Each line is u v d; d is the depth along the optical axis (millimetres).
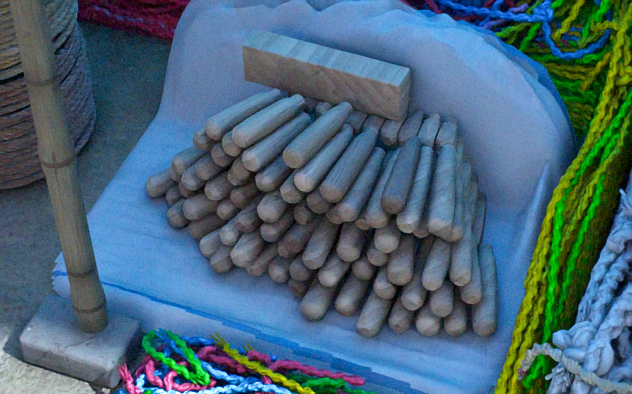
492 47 2159
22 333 2074
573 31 2342
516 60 2187
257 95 2174
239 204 2167
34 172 2322
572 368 1773
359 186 2075
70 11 2235
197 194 2212
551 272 2003
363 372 2043
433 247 2084
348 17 2219
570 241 2070
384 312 2093
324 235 2102
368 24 2196
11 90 2213
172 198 2259
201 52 2340
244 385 1952
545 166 2188
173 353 2060
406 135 2148
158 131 2405
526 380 1944
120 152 2387
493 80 2156
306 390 1946
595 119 2164
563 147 2198
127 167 2353
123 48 2561
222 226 2209
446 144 2139
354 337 2097
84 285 2007
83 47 2327
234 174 2151
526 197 2234
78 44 2314
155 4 2545
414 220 2034
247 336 2089
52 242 2259
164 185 2278
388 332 2103
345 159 2075
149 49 2557
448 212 2038
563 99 2365
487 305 2083
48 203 2315
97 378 2054
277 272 2148
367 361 2047
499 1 2354
